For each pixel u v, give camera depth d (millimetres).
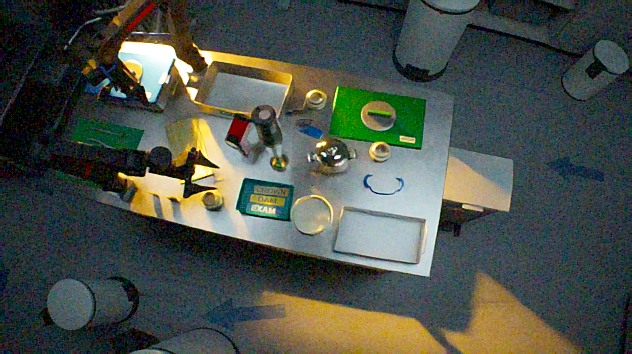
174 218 1192
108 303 1647
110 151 945
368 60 2411
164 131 1295
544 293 1911
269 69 1375
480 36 2488
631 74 2411
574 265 1958
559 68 2410
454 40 2013
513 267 1967
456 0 1725
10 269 1950
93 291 1566
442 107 1321
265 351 1835
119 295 1777
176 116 1314
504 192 1527
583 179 2135
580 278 1931
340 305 1917
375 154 1220
